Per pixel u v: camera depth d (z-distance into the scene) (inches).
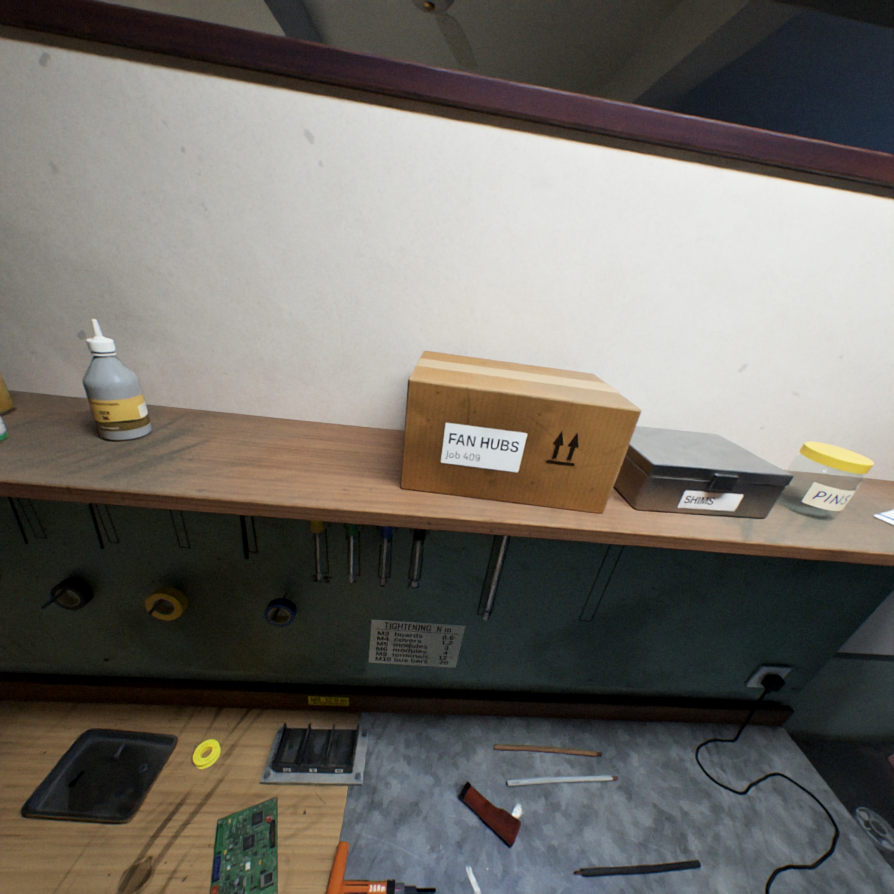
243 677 35.73
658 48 82.84
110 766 30.85
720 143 17.84
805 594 32.19
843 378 24.05
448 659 34.37
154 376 22.34
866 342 23.02
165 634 31.48
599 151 18.18
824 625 34.21
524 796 32.68
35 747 31.41
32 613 29.79
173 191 18.27
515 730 37.42
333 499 16.45
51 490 15.05
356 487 17.57
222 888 25.75
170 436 19.71
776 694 40.51
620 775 35.06
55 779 29.57
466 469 17.30
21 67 16.09
